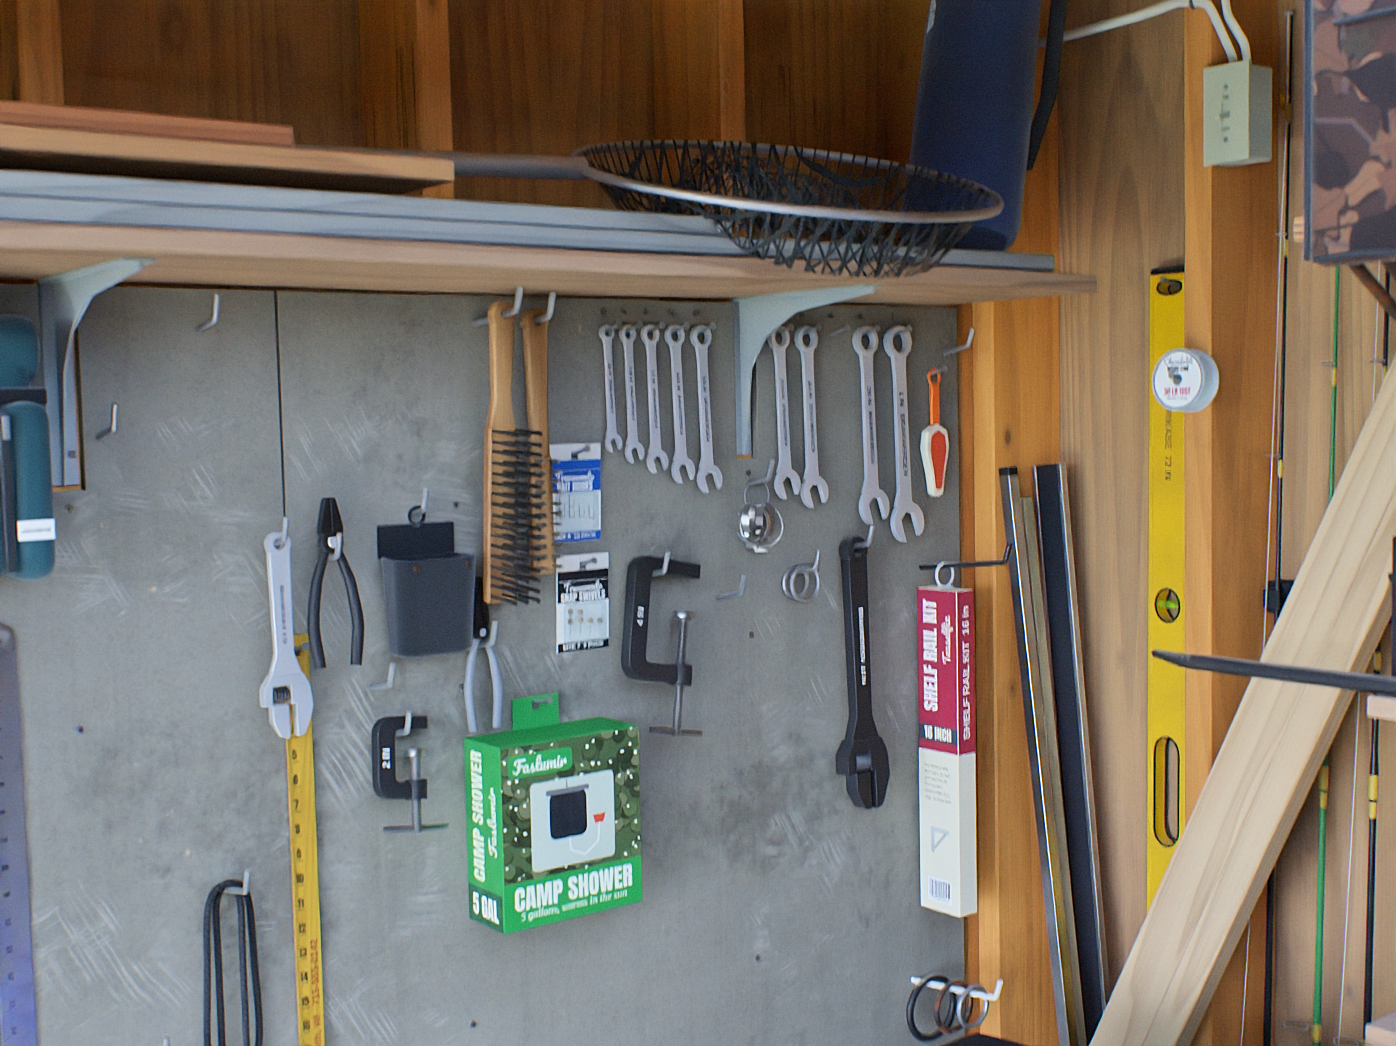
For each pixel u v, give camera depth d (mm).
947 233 1765
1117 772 2275
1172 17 2130
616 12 2048
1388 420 1772
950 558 2231
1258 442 2020
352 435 1692
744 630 2019
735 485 2000
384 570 1699
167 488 1578
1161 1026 1991
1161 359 1971
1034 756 2221
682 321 1941
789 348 2043
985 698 2274
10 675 1494
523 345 1811
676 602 1954
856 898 2153
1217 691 1991
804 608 2076
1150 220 2176
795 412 2053
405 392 1727
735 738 2017
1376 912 1978
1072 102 2267
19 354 1418
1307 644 1845
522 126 1974
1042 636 2250
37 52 1501
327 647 1686
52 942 1531
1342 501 1813
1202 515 1975
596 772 1802
